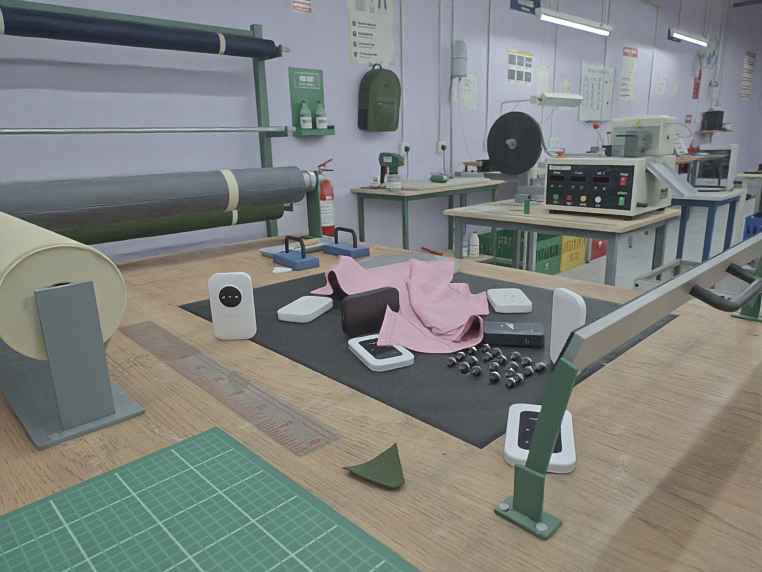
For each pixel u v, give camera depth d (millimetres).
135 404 585
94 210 1108
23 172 2409
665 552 367
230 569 358
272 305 942
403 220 3459
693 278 495
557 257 4459
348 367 678
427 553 372
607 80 6072
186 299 994
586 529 391
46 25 2093
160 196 1197
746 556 362
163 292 1045
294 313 845
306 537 385
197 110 2905
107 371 554
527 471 391
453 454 487
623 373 642
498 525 397
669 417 541
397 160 3385
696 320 815
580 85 5674
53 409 579
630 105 6615
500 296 908
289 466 475
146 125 2737
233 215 2762
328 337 783
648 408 559
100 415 556
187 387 635
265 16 3084
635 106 6719
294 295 1000
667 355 690
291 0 3179
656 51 6872
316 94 3410
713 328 781
